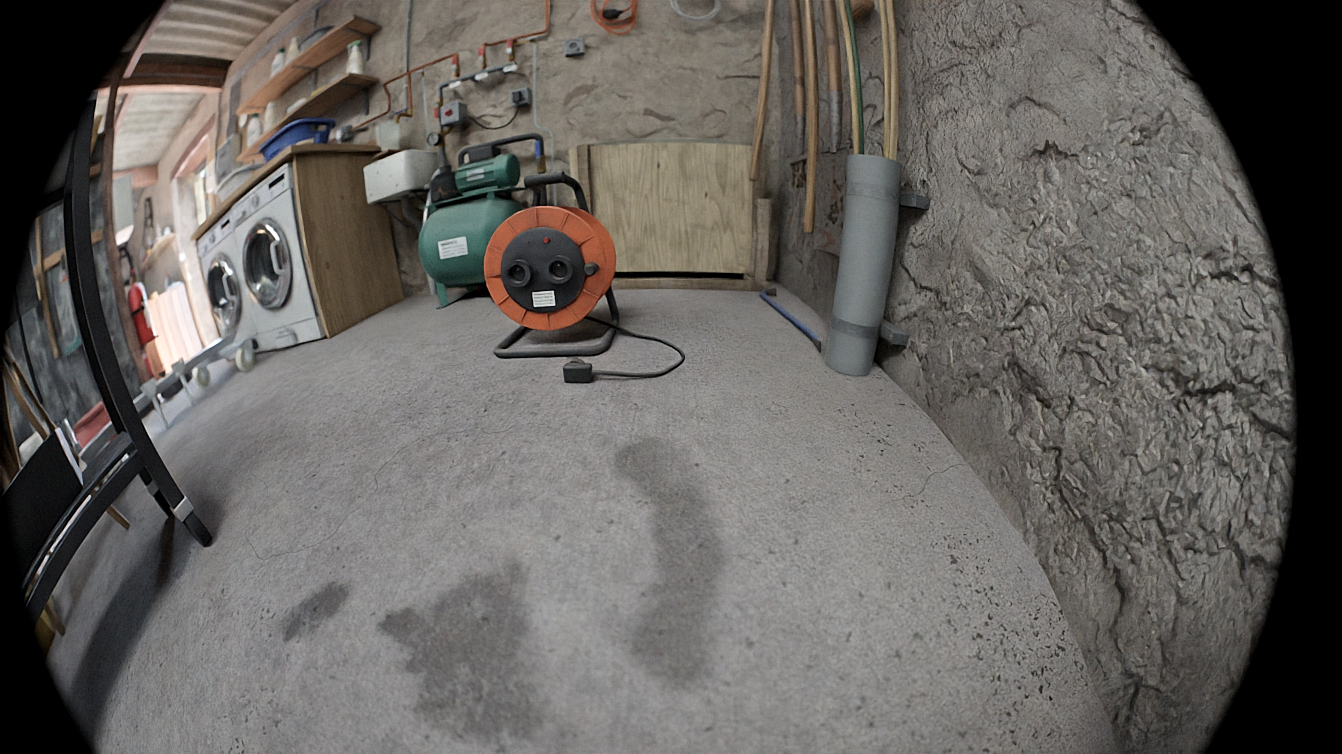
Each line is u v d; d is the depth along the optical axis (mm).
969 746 138
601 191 1272
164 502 279
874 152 593
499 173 1117
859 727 187
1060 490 247
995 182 288
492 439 531
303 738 139
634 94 1156
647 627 286
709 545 362
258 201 795
